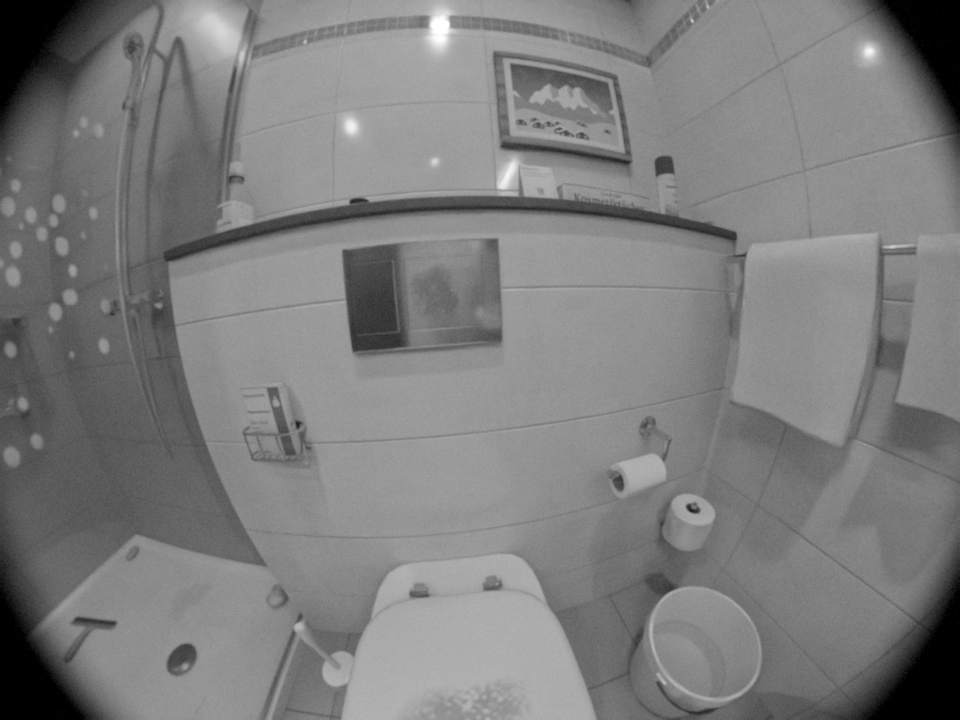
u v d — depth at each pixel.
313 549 0.464
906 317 0.127
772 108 0.253
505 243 0.394
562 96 0.502
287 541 0.452
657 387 0.490
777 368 0.325
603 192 0.431
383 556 0.488
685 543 0.470
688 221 0.414
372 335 0.383
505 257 0.398
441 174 0.532
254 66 0.377
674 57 0.415
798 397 0.277
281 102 0.425
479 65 0.476
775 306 0.319
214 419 0.378
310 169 0.484
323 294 0.371
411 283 0.369
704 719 0.212
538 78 0.485
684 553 0.599
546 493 0.503
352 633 0.549
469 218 0.379
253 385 0.361
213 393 0.369
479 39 0.455
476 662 0.261
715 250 0.449
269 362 0.377
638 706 0.303
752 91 0.275
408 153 0.511
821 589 0.193
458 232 0.381
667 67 0.452
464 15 0.429
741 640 0.279
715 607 0.380
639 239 0.421
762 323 0.348
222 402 0.375
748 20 0.193
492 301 0.398
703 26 0.291
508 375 0.438
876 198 0.137
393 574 0.463
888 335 0.157
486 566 0.487
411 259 0.362
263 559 0.457
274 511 0.433
